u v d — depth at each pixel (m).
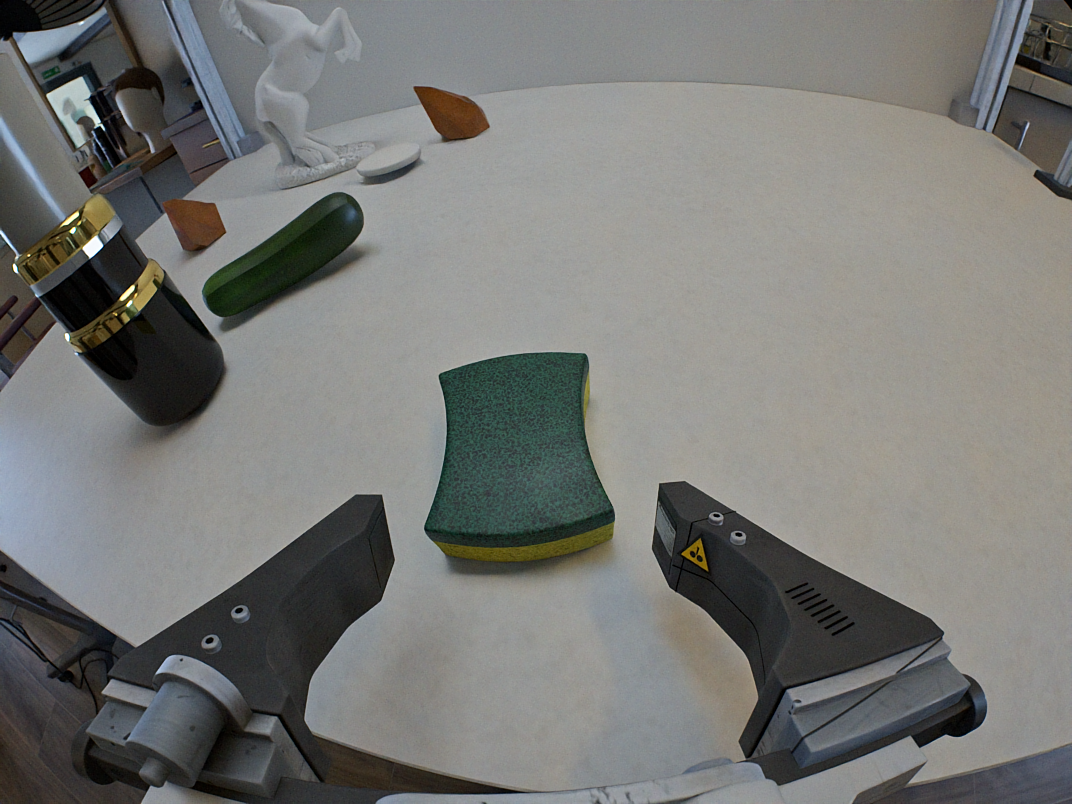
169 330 0.221
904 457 0.172
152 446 0.246
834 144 0.403
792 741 0.056
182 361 0.233
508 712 0.138
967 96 0.463
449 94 0.459
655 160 0.392
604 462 0.197
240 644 0.071
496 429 0.182
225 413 0.253
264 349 0.288
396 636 0.160
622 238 0.307
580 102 0.554
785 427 0.194
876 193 0.326
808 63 0.525
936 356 0.204
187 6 0.503
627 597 0.159
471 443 0.179
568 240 0.313
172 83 1.161
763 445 0.190
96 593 0.180
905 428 0.181
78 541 0.204
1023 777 0.435
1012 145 0.554
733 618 0.102
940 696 0.053
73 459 0.254
